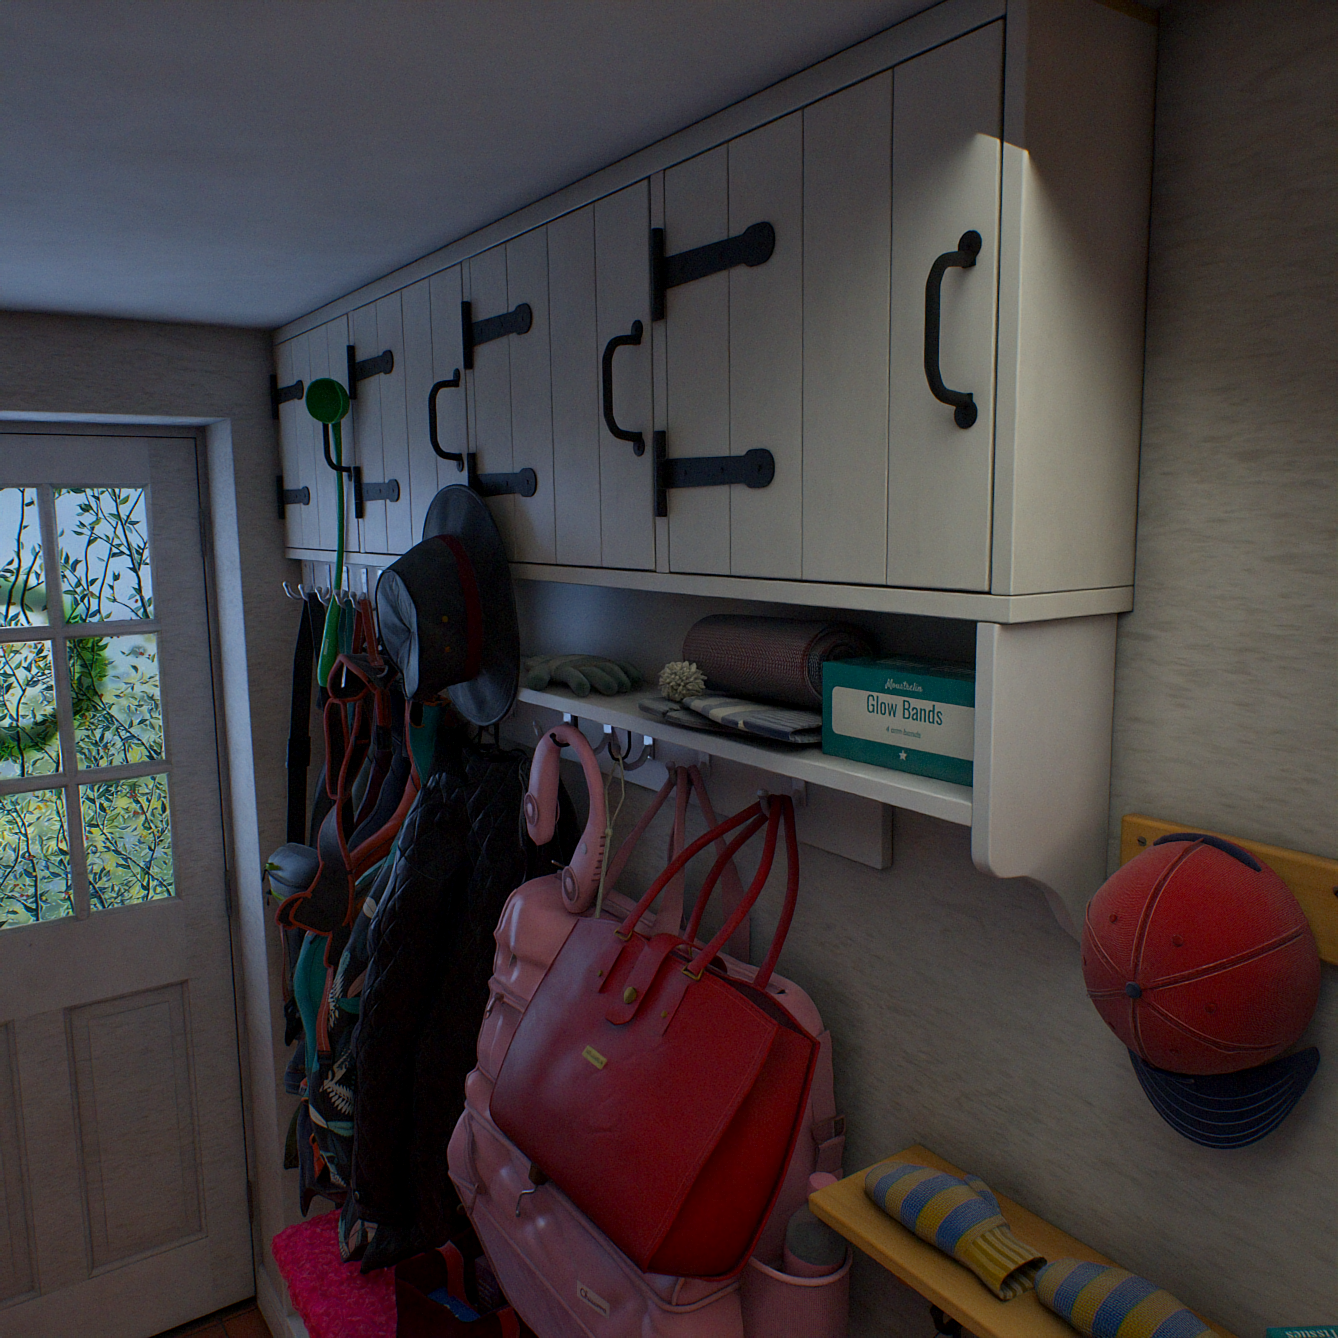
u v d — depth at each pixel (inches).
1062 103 30.46
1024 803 33.44
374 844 77.21
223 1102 99.79
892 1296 46.63
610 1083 41.53
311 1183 83.28
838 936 47.37
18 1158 91.30
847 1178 42.15
